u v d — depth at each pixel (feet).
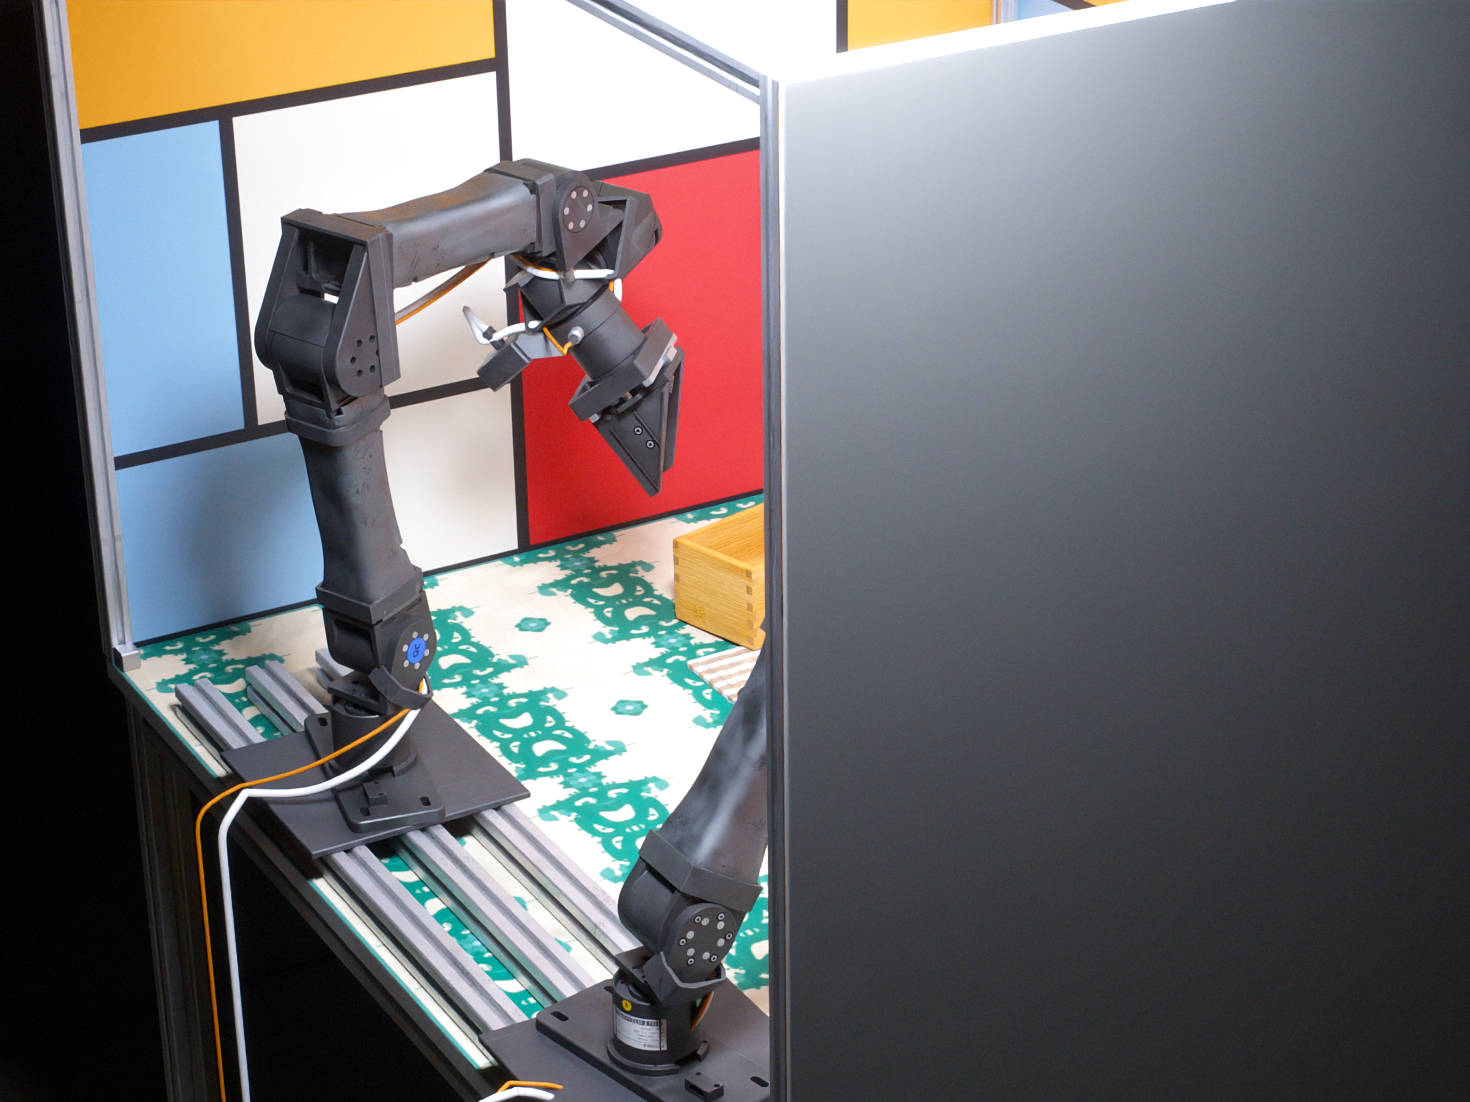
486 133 9.851
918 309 5.944
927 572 6.188
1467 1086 7.562
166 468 9.748
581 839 8.943
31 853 14.408
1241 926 6.984
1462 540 6.870
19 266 17.200
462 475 10.265
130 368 9.568
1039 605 6.358
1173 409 6.337
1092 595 6.416
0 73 18.776
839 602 6.111
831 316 5.855
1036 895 6.650
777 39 10.229
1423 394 6.653
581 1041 7.829
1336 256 6.395
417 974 8.322
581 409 9.065
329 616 8.817
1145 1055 6.988
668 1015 7.649
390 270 8.329
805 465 5.952
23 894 14.113
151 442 9.692
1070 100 5.935
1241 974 7.041
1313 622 6.745
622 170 10.132
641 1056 7.700
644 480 9.210
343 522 8.598
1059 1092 6.901
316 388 8.432
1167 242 6.172
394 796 8.840
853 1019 6.530
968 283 5.978
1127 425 6.295
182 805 10.028
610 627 10.034
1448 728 7.069
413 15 9.586
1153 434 6.336
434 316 10.001
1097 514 6.343
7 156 18.985
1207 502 6.473
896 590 6.168
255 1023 13.252
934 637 6.258
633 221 9.097
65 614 16.408
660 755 9.344
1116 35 5.931
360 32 9.524
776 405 5.912
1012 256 6.004
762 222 5.799
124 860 14.354
